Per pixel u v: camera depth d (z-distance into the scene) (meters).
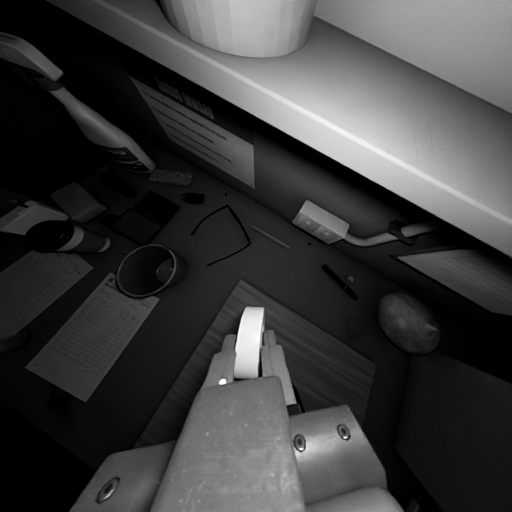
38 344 0.300
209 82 0.089
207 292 0.372
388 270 0.398
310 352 0.349
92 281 0.347
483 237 0.082
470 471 0.233
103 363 0.304
